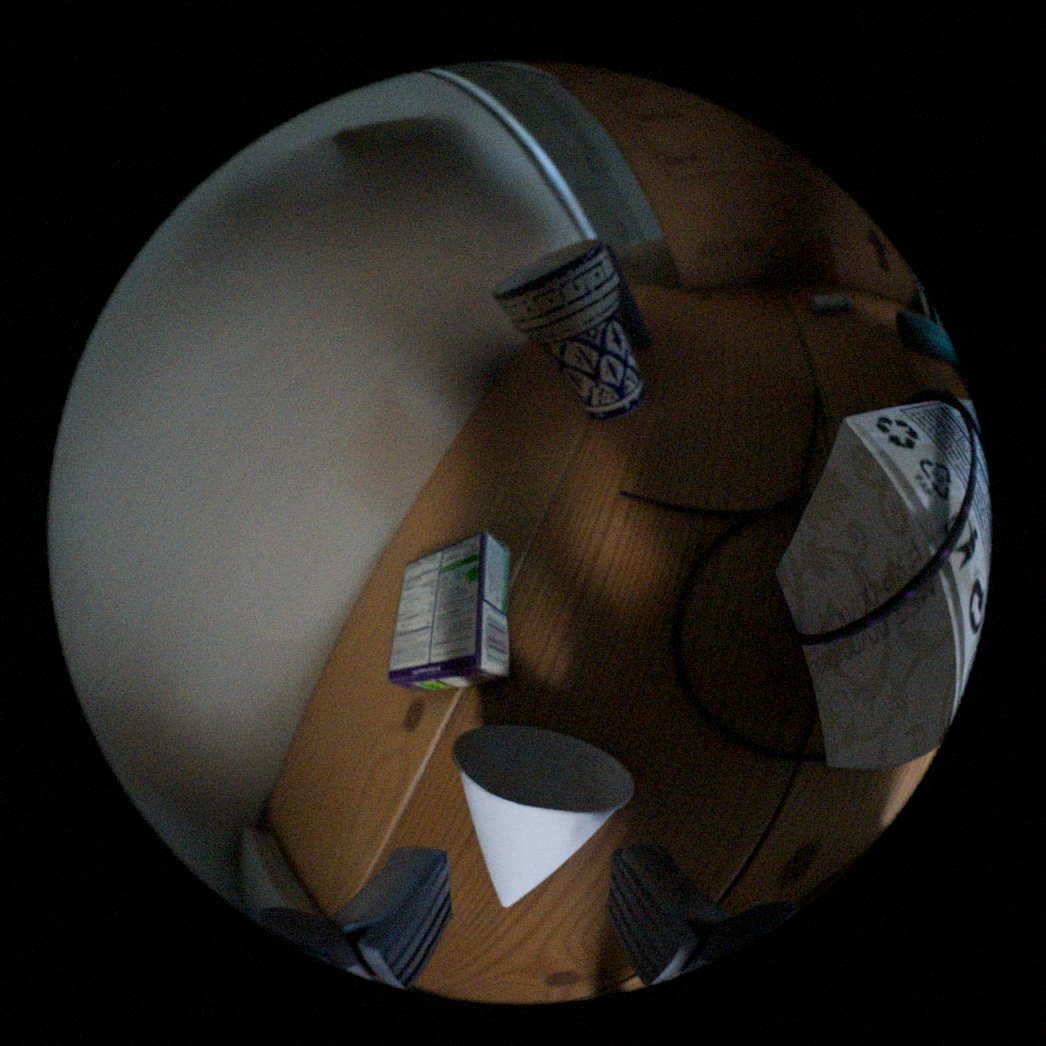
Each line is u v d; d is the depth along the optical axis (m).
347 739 0.202
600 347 0.184
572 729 0.135
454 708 0.176
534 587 0.192
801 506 0.124
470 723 0.163
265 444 0.228
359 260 0.249
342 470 0.288
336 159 0.170
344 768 0.187
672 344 0.248
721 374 0.199
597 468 0.216
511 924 0.082
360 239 0.241
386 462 0.323
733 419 0.175
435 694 0.186
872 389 0.119
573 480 0.222
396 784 0.161
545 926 0.076
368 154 0.194
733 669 0.112
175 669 0.168
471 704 0.170
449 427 0.378
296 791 0.197
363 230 0.240
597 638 0.154
